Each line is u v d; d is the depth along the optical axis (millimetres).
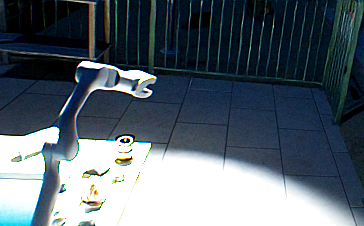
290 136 3136
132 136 1769
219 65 4289
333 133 3298
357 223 2333
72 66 3664
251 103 3564
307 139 3137
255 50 4953
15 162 1607
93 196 1444
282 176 2636
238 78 4045
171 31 4360
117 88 1292
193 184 2414
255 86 3924
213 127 3072
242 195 2395
